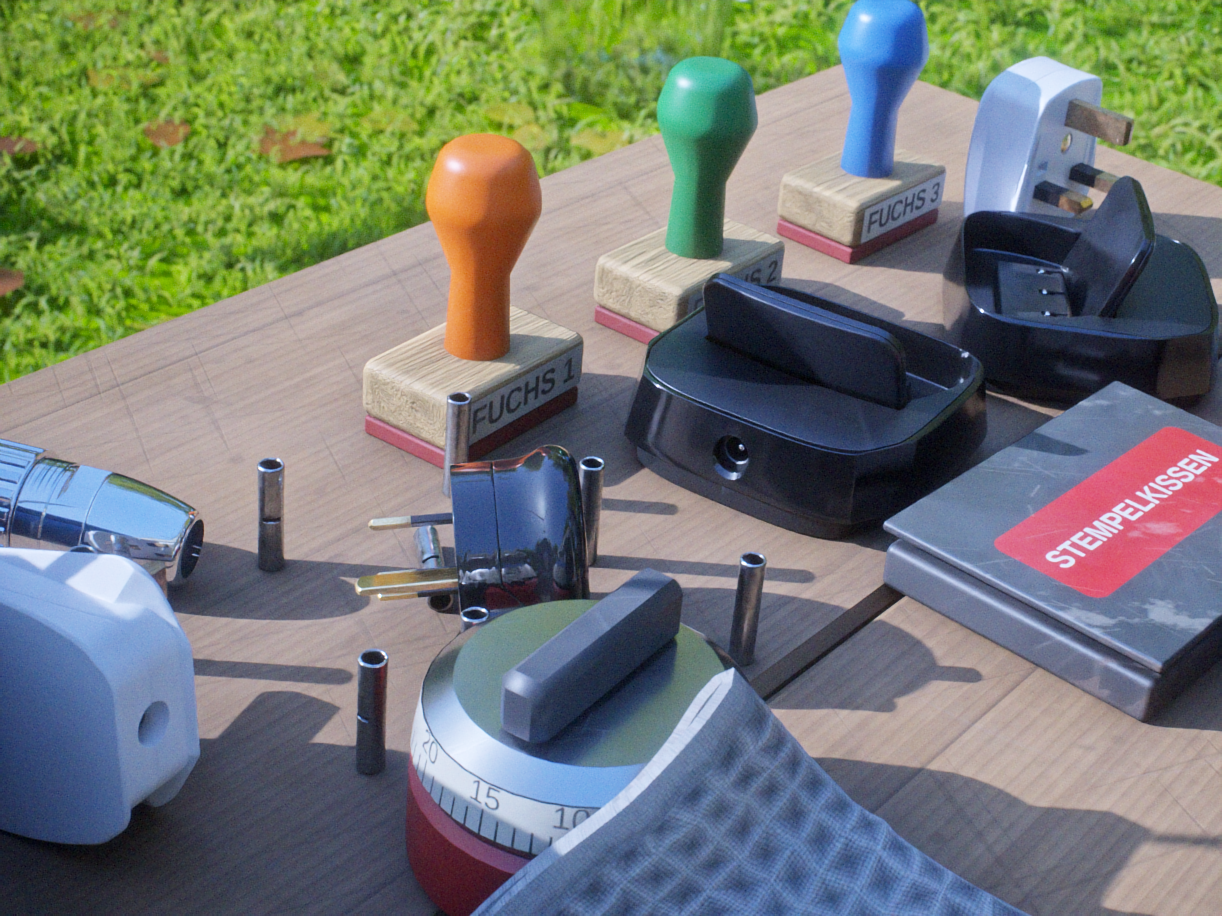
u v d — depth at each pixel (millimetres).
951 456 502
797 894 358
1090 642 442
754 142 692
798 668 444
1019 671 448
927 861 372
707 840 347
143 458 479
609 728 354
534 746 347
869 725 425
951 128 726
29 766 358
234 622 430
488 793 344
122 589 358
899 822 400
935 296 606
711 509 490
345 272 574
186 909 357
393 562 455
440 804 352
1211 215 686
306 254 2236
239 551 452
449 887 357
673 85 541
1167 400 559
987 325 548
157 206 2283
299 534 460
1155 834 406
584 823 340
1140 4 3384
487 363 497
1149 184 703
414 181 2426
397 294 566
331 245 2261
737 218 637
